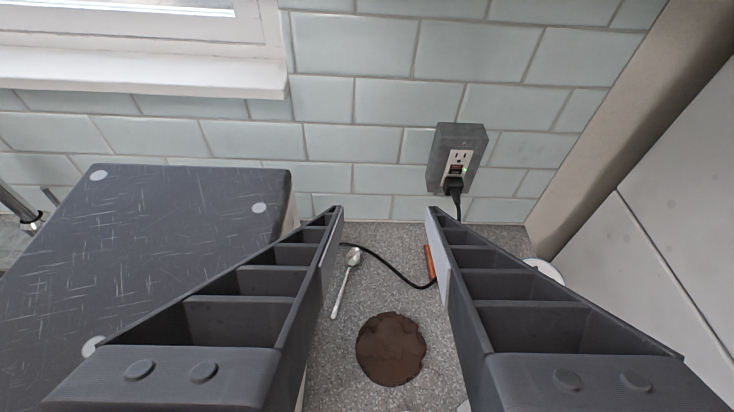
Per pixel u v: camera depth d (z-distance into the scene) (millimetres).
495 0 379
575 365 61
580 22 399
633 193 505
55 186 591
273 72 449
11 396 192
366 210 658
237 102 470
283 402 65
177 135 511
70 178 576
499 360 62
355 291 577
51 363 204
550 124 512
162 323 77
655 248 470
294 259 112
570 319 80
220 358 63
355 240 647
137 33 449
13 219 629
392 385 439
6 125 490
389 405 467
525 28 403
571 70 445
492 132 521
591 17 395
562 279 460
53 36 446
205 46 460
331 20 392
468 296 82
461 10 387
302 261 112
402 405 468
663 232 454
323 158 552
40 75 409
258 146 531
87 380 58
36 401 191
